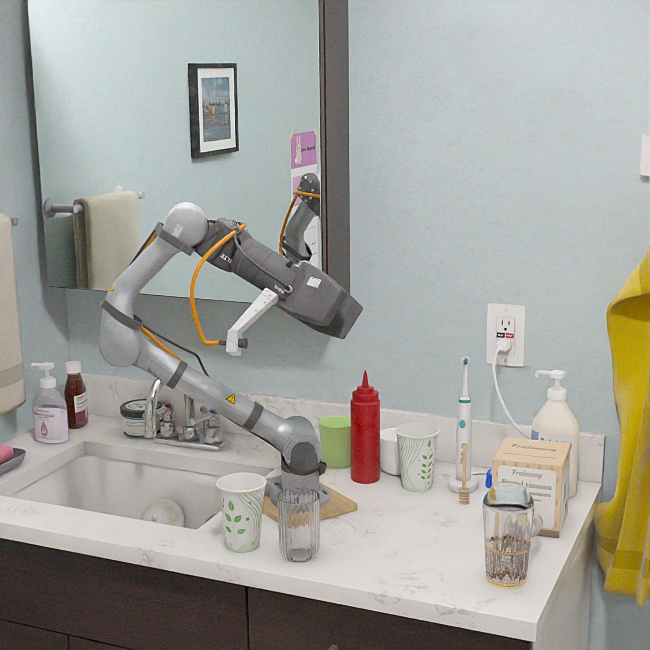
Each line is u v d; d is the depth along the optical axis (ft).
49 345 7.686
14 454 6.979
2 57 6.984
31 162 7.337
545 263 6.385
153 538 5.810
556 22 6.055
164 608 5.800
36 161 7.385
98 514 6.130
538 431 6.258
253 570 5.439
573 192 6.229
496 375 6.662
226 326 7.345
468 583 5.266
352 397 6.465
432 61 6.381
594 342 6.376
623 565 6.212
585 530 6.030
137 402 7.492
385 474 6.675
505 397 6.671
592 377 6.427
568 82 6.102
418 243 6.669
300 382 7.216
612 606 6.701
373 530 5.877
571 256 6.316
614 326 6.271
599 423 6.473
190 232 5.632
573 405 6.512
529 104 6.215
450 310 6.685
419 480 6.369
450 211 6.543
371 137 6.635
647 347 6.221
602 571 6.451
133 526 5.964
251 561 5.527
